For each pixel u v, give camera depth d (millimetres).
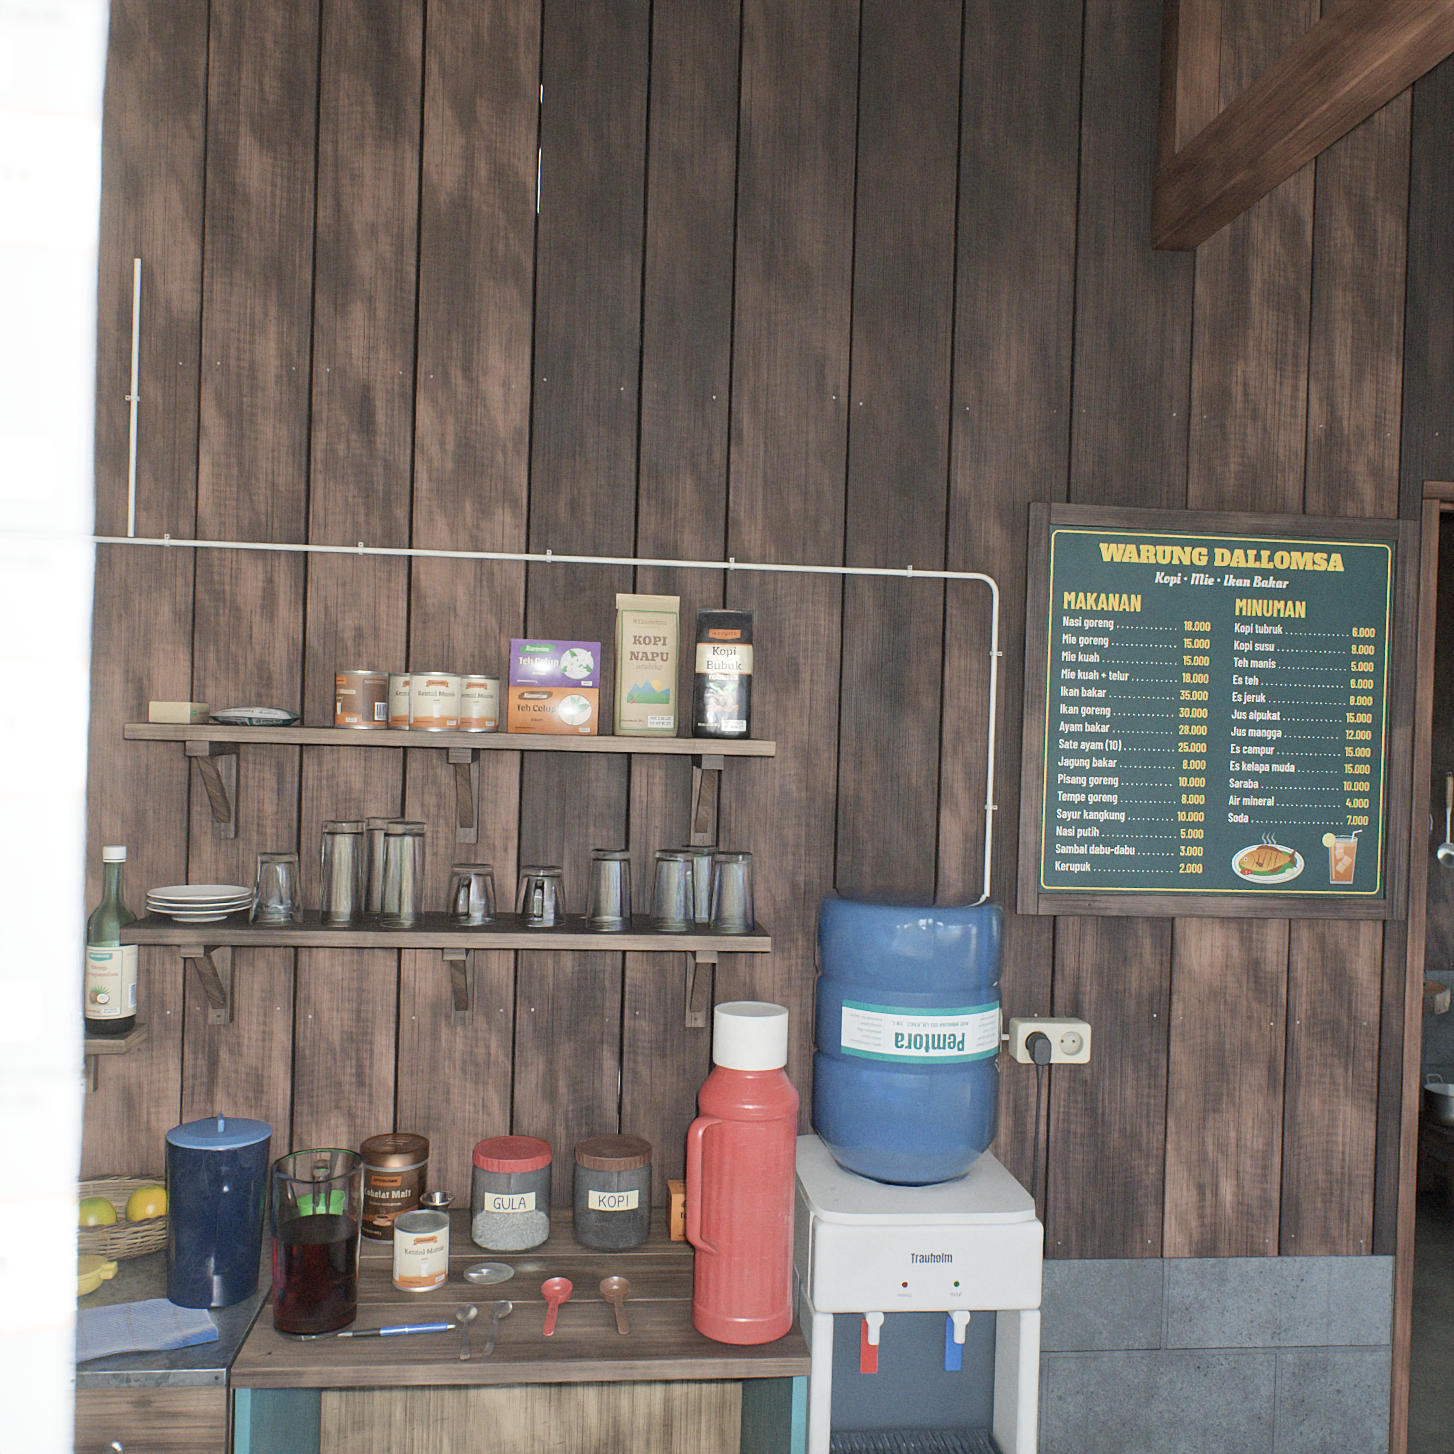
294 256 2007
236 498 2003
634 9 2054
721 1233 1629
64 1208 274
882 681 2108
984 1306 1755
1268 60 2160
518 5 2036
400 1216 1794
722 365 2075
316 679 2018
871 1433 1844
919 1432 1850
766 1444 1824
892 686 2110
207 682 2002
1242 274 2160
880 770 2109
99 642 1986
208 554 2000
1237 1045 2177
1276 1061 2184
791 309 2085
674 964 2080
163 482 1992
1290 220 2167
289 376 2009
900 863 2115
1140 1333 2166
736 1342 1622
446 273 2031
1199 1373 2177
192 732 1805
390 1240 1898
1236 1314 2182
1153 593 2138
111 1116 1997
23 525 270
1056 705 2124
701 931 1917
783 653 2091
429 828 2039
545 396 2047
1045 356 2129
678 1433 2080
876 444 2102
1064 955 2144
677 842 2078
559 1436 2061
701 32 2065
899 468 2106
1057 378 2132
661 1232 1973
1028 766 2109
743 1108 1619
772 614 2088
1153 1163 2164
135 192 1983
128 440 1986
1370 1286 2206
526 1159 1877
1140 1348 2166
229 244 1997
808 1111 2105
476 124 2032
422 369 2029
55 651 271
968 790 2126
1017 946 2138
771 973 2096
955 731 2122
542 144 2042
